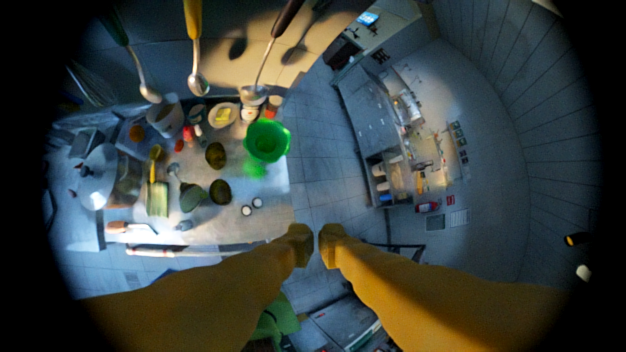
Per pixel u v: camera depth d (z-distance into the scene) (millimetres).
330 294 1198
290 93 509
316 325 608
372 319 574
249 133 327
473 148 812
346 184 1868
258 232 372
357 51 2214
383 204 1933
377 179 2051
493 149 493
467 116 795
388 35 960
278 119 529
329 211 1593
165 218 139
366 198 2047
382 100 1529
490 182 563
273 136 394
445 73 845
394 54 1355
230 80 296
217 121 351
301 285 1070
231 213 334
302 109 1770
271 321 164
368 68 1862
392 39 997
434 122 1348
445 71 826
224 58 185
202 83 123
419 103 1312
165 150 179
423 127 1541
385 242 2114
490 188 558
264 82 391
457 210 1053
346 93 2120
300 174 1504
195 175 273
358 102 1927
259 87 278
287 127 1555
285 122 1555
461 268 658
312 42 253
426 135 1521
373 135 1783
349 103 2096
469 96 646
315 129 1807
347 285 1229
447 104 1050
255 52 228
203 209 269
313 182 1575
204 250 621
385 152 1790
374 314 649
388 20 1075
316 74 2271
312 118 1832
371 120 1776
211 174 318
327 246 59
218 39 104
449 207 1194
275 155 372
